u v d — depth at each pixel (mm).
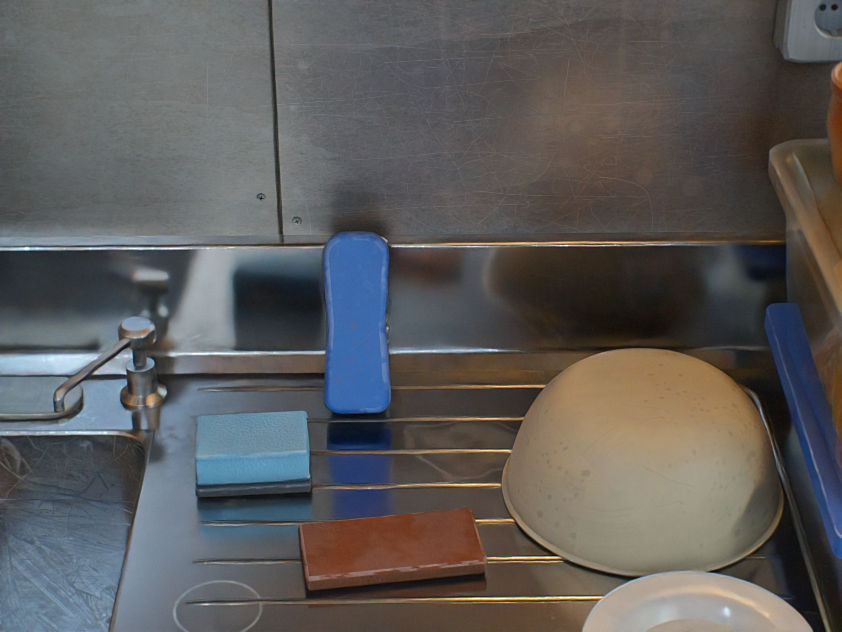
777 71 1484
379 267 1496
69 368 1599
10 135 1508
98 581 1606
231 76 1481
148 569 1362
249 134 1510
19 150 1516
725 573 1355
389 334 1594
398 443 1504
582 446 1354
